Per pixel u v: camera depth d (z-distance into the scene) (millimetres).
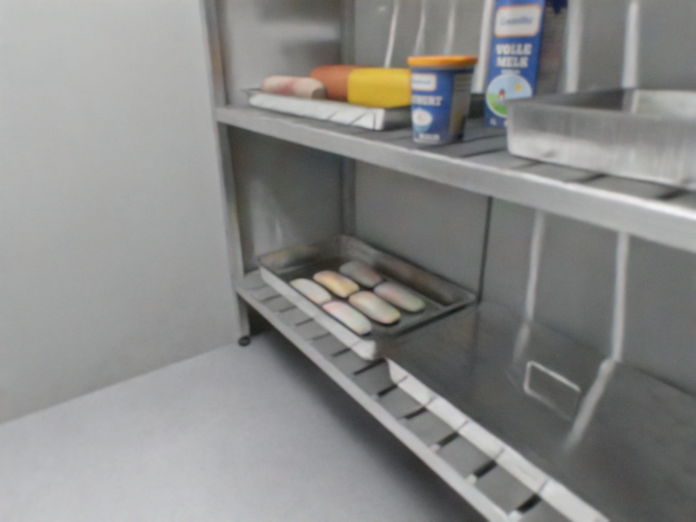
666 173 454
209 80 1150
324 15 1295
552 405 764
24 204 1034
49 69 985
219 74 1145
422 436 796
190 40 1122
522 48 725
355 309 1185
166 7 1072
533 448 683
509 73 753
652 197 431
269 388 1256
